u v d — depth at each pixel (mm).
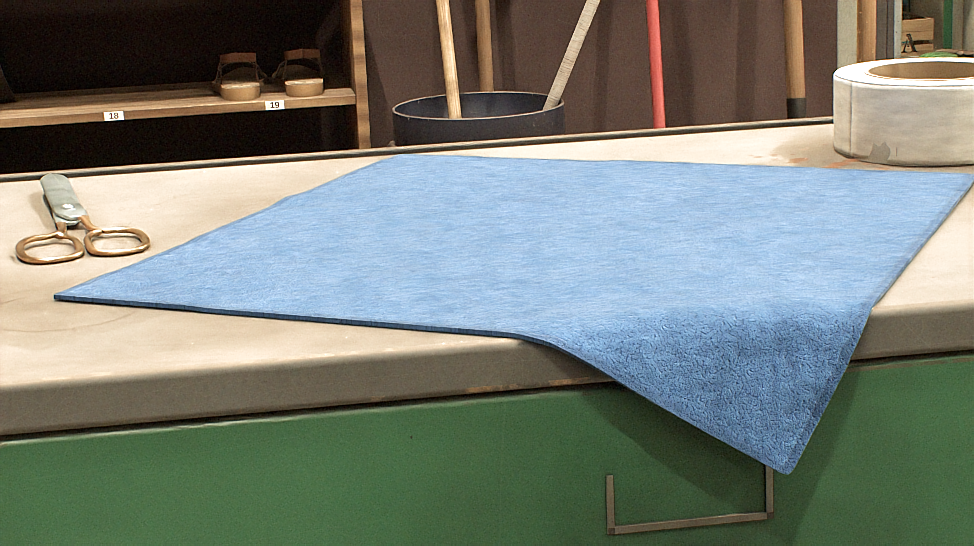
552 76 3689
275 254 878
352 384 721
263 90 3403
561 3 3657
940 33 7092
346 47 3443
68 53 3538
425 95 3660
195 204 1024
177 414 714
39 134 3566
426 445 734
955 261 819
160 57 3565
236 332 758
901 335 751
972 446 770
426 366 724
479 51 3524
